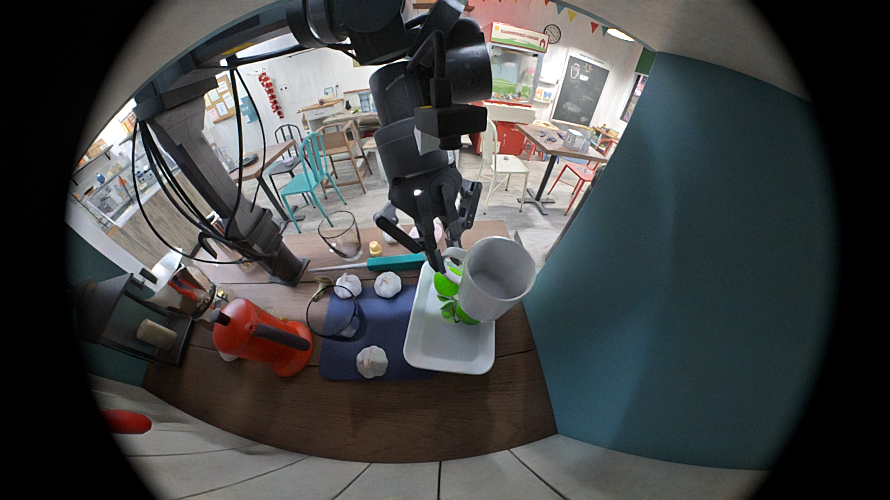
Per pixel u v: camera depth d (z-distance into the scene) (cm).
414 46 10.0
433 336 30.9
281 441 16.9
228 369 21.5
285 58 158.1
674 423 6.8
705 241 6.9
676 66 5.7
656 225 10.5
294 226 164.6
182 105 8.7
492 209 189.9
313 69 184.1
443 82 8.9
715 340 5.8
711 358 5.8
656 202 10.3
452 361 28.3
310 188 127.3
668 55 5.8
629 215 13.0
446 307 32.8
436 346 29.9
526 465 14.6
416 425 22.2
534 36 143.5
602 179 15.4
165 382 14.2
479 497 10.1
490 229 48.7
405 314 33.5
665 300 9.8
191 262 18.9
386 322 32.2
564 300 23.0
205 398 16.5
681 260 8.7
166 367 16.2
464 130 10.3
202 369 19.6
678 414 6.8
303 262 38.8
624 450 10.1
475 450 20.2
